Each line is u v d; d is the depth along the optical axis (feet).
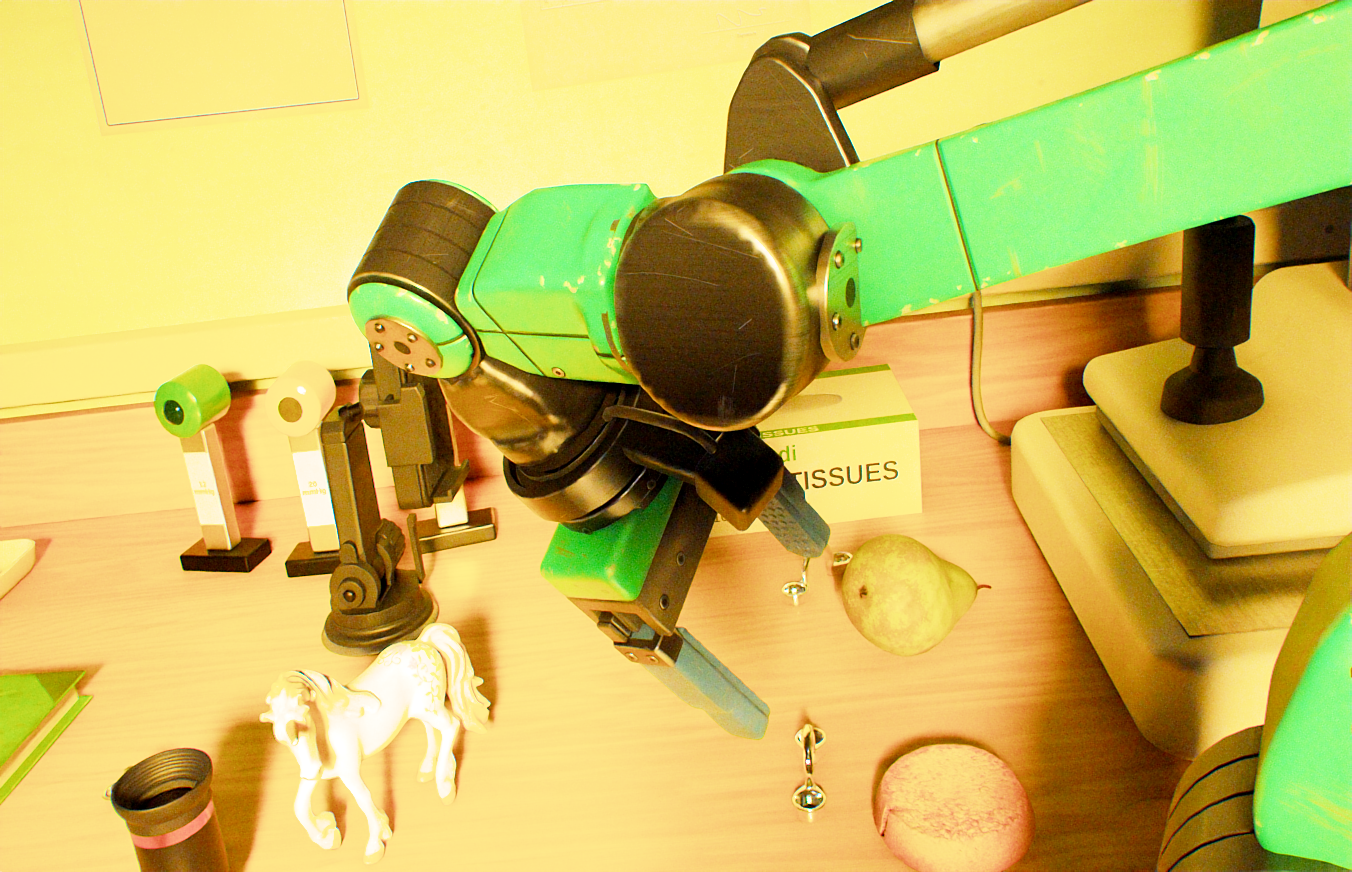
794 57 1.051
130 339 3.101
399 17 2.928
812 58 1.033
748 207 0.898
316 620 2.578
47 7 2.948
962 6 0.963
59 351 3.110
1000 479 2.778
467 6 2.914
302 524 3.039
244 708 2.301
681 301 0.926
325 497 2.731
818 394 2.910
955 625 2.253
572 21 2.915
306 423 2.640
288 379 2.620
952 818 1.687
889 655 2.191
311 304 3.163
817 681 2.146
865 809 1.829
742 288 0.896
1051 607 2.267
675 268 0.919
